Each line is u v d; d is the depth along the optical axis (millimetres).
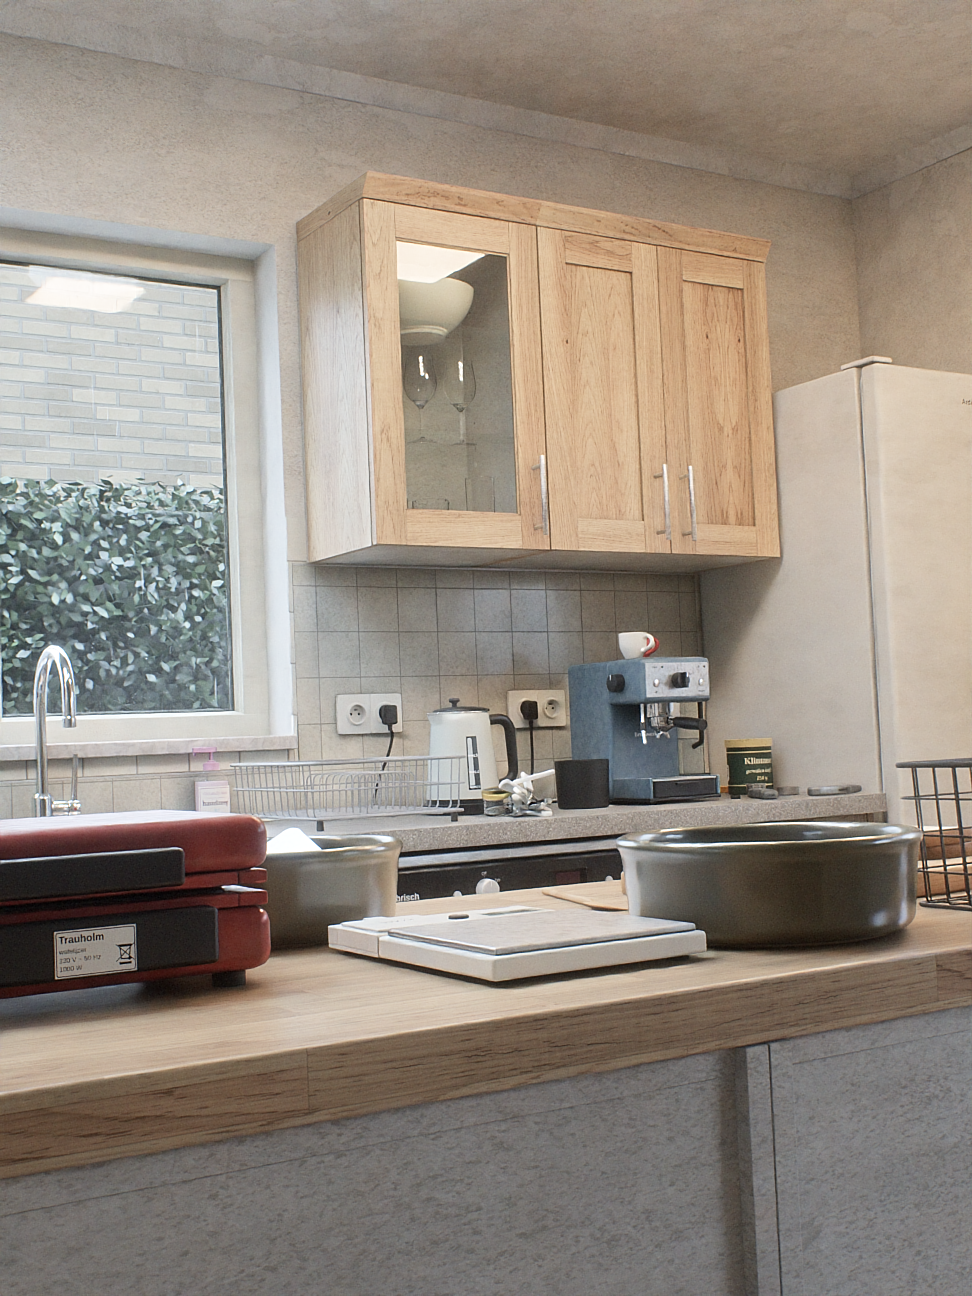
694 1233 936
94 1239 750
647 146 3934
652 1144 925
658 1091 930
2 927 915
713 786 3359
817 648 3588
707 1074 947
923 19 3333
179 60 3302
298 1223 805
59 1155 732
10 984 914
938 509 3497
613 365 3454
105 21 3186
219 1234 783
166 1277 767
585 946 999
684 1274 930
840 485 3521
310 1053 802
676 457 3519
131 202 3237
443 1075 841
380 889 1239
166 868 970
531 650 3666
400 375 3165
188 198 3304
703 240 3589
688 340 3571
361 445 3155
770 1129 957
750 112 3798
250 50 3346
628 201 3922
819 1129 993
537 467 3291
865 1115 1014
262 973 1068
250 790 3039
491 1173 866
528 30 3307
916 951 1043
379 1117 831
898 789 3380
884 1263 1014
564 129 3802
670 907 1108
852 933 1078
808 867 1068
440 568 3551
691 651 3916
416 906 1461
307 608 3372
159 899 989
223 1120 775
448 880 2833
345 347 3214
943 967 1044
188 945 971
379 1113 831
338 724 3382
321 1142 813
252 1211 792
